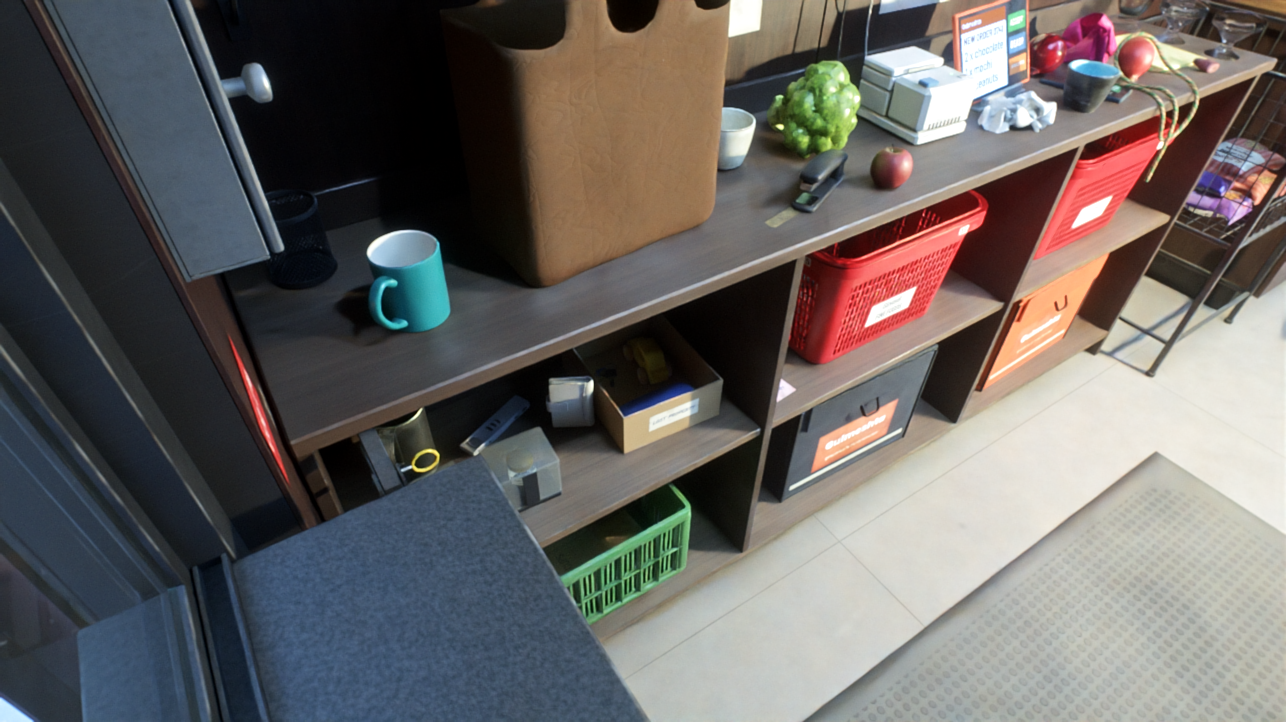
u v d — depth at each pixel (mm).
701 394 1254
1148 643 1510
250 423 504
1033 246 1489
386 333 843
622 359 1424
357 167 996
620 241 945
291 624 466
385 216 1041
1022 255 1518
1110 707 1410
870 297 1342
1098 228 1814
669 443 1265
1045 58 1457
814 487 1689
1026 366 2022
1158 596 1593
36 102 340
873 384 1527
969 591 1600
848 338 1403
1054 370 2158
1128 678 1454
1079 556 1667
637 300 898
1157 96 1391
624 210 923
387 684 438
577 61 758
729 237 1012
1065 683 1444
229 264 450
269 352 815
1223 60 1593
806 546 1682
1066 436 1956
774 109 1252
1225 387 2113
